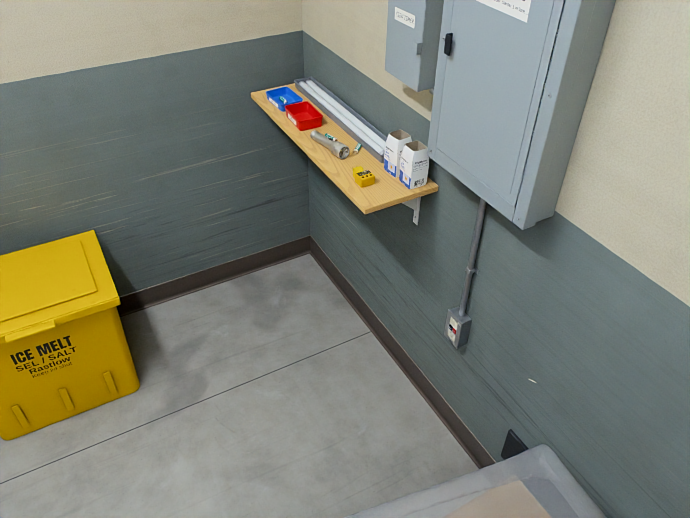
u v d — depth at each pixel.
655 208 1.093
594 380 1.382
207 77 2.120
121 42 1.911
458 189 1.629
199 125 2.213
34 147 1.966
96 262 2.024
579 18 1.006
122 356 2.090
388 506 1.900
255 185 2.498
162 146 2.189
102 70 1.932
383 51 1.749
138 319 2.523
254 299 2.623
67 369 2.002
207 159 2.313
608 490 1.461
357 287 2.501
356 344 2.427
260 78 2.224
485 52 1.224
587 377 1.401
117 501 1.904
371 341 2.440
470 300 1.750
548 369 1.523
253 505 1.899
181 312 2.557
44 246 2.087
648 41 1.003
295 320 2.528
